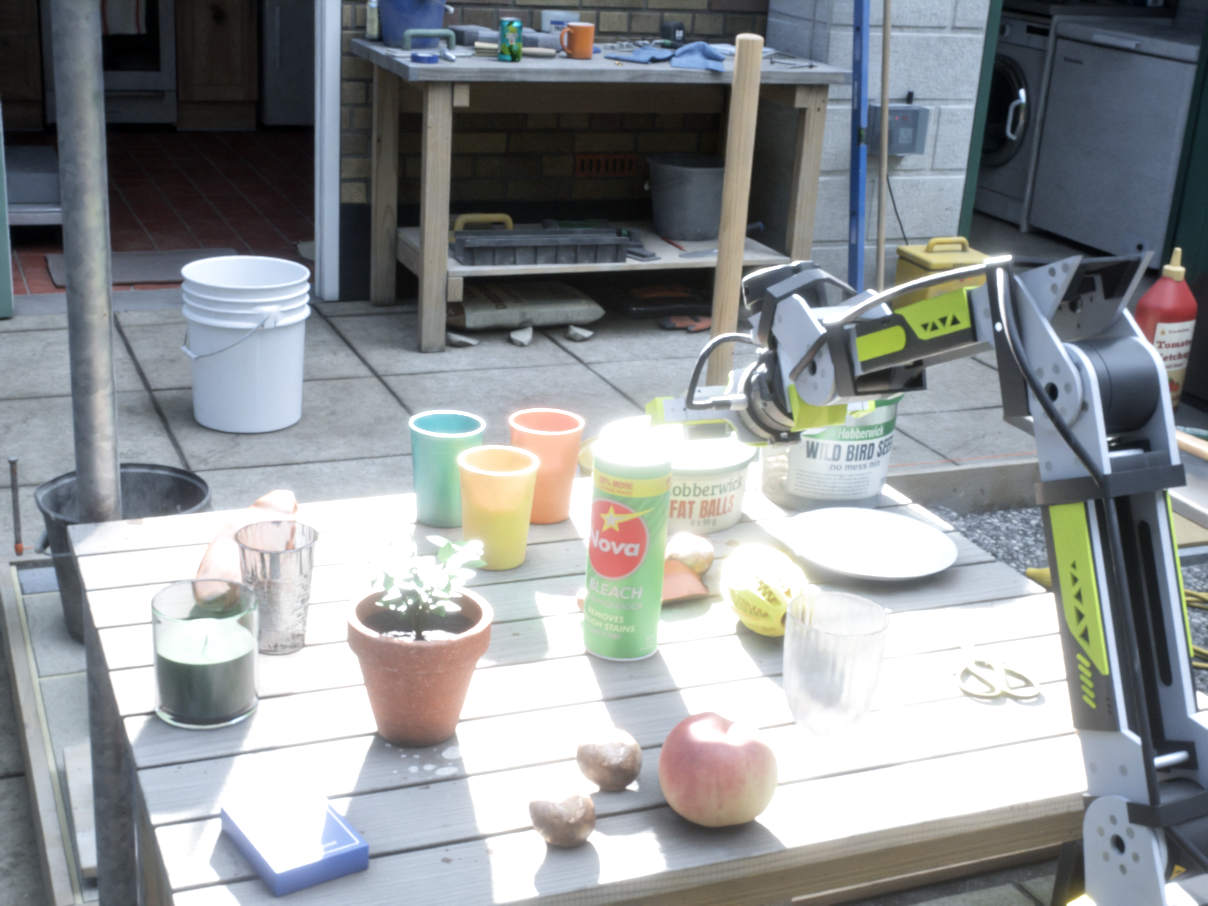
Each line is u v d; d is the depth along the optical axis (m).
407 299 5.235
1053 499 0.959
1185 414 1.909
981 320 1.004
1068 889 2.251
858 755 1.266
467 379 4.483
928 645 1.454
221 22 7.714
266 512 1.487
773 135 5.413
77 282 1.527
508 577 1.534
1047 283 0.954
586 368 4.643
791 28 5.249
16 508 2.906
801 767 1.243
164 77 7.669
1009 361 0.979
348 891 1.062
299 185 6.827
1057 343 0.948
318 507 1.666
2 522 3.385
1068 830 1.321
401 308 5.125
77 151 1.484
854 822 1.176
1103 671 0.940
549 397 4.386
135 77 7.619
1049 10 6.513
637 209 5.454
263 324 3.864
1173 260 1.847
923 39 5.188
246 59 7.809
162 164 7.059
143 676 1.313
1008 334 0.927
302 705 1.285
